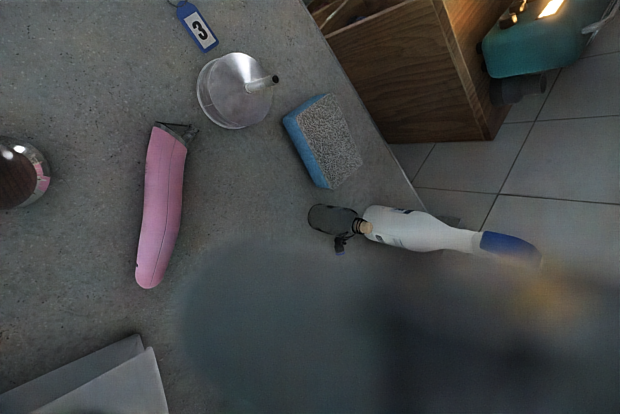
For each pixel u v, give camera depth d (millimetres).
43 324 303
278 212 446
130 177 333
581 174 557
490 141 726
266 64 411
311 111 408
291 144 446
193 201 374
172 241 332
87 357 324
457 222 609
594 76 681
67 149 299
